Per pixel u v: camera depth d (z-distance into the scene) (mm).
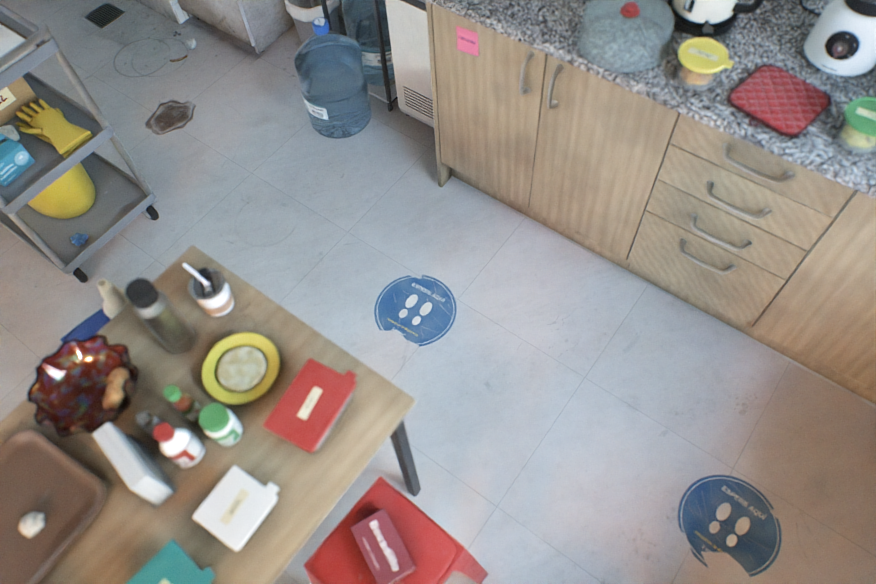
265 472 1371
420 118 2793
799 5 1773
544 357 2279
